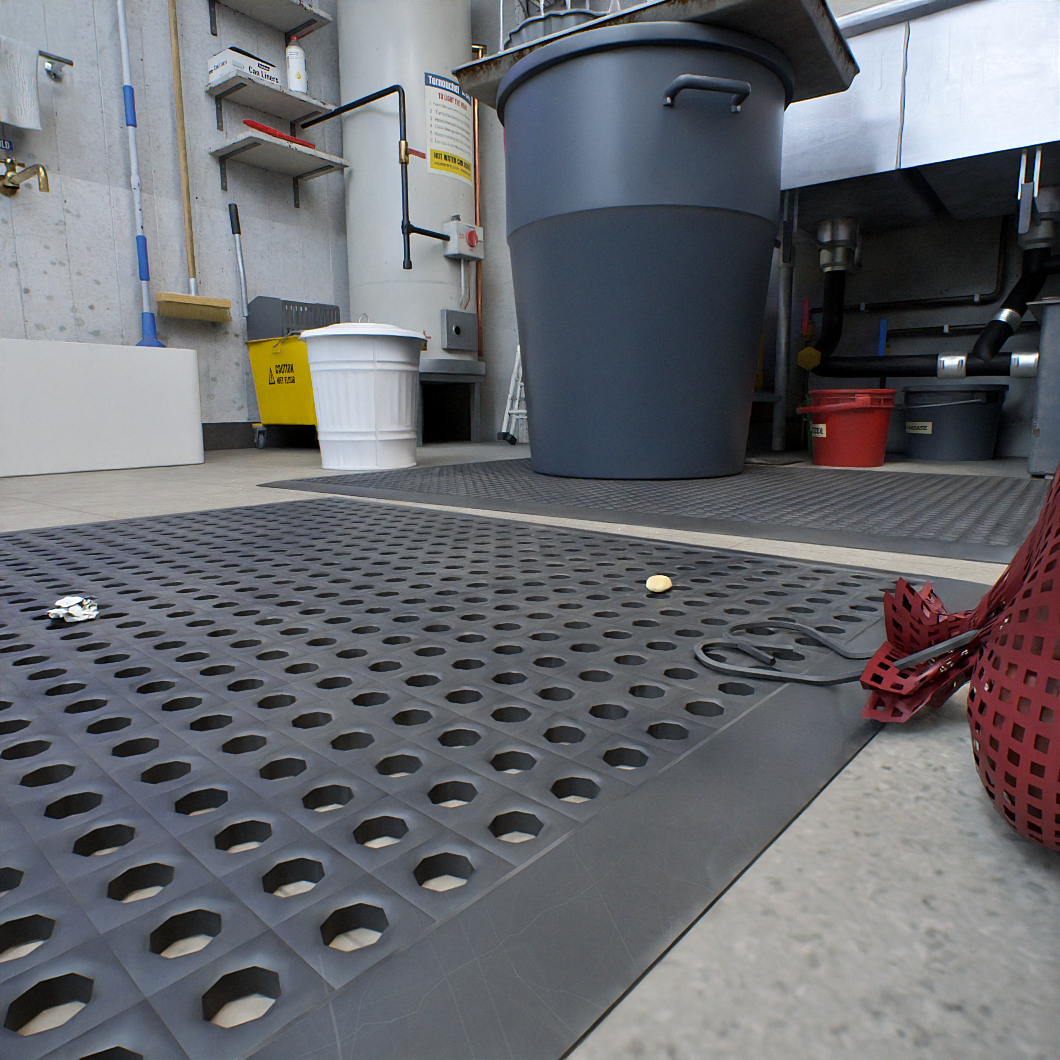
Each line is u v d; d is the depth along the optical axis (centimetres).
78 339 224.0
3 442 156.3
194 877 20.4
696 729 29.6
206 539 74.4
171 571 59.8
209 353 257.8
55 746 28.3
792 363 236.9
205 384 257.7
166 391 182.9
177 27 237.7
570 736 30.3
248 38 257.3
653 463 130.5
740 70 118.3
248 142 240.0
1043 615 25.4
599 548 68.4
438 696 33.2
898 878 21.5
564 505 98.7
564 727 30.4
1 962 17.2
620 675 35.7
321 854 21.4
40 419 161.4
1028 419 199.9
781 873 21.8
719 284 124.8
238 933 18.2
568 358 130.8
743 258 126.3
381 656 38.7
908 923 19.6
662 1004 17.0
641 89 115.9
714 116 117.7
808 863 22.3
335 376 165.2
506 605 49.3
